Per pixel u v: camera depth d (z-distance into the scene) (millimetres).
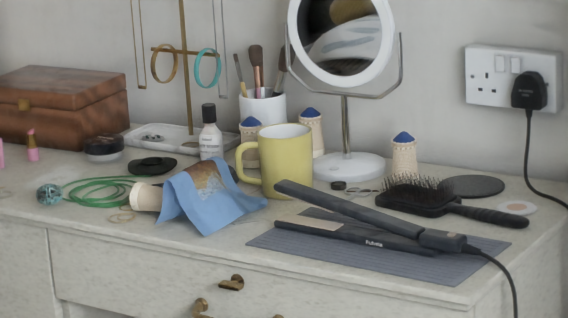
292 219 1924
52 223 2038
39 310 2127
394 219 1836
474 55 2060
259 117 2212
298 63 2275
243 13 2306
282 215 1941
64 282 2078
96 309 2174
